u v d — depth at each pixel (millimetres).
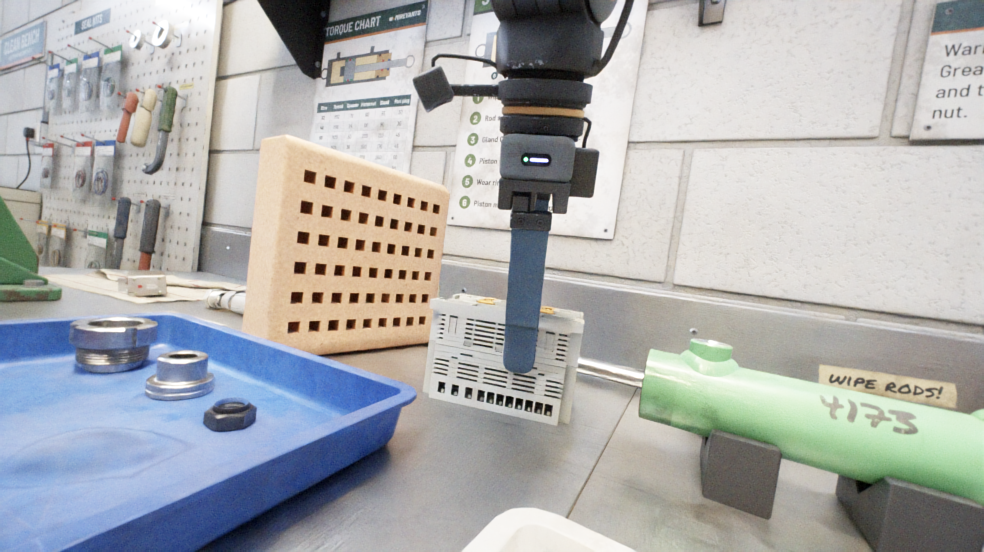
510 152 250
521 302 284
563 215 620
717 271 527
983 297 415
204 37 1034
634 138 578
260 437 233
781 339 455
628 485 241
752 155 511
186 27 1077
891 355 411
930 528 194
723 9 523
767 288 501
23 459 185
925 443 204
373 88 810
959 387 388
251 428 242
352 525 176
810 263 482
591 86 277
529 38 261
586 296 559
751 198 511
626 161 584
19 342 290
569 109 273
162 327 370
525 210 261
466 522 188
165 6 1132
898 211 446
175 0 1106
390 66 790
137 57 1206
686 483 253
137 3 1212
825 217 476
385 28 797
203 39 1036
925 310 435
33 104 1752
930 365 398
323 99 878
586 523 199
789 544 204
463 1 719
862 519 223
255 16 1009
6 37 1946
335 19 873
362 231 427
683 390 255
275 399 288
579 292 564
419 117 762
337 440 203
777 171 498
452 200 716
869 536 213
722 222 525
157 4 1152
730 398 243
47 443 200
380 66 802
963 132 420
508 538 146
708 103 535
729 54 525
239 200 1028
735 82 521
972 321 418
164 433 223
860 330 423
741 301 517
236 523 161
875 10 458
